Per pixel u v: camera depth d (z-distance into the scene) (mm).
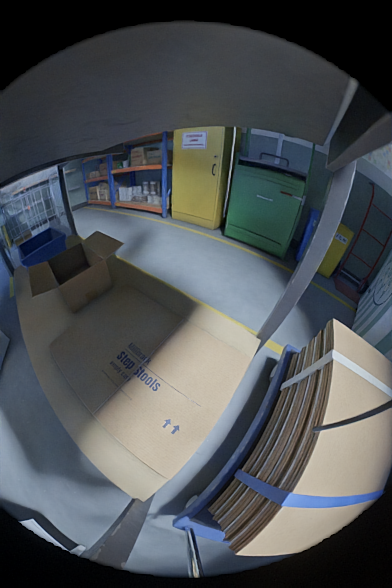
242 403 518
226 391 345
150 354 409
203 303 881
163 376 369
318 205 1085
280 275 1127
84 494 182
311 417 186
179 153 1251
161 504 220
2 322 646
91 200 2705
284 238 1156
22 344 583
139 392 335
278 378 433
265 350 685
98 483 243
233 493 166
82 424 269
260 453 241
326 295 1001
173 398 331
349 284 1176
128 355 402
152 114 93
